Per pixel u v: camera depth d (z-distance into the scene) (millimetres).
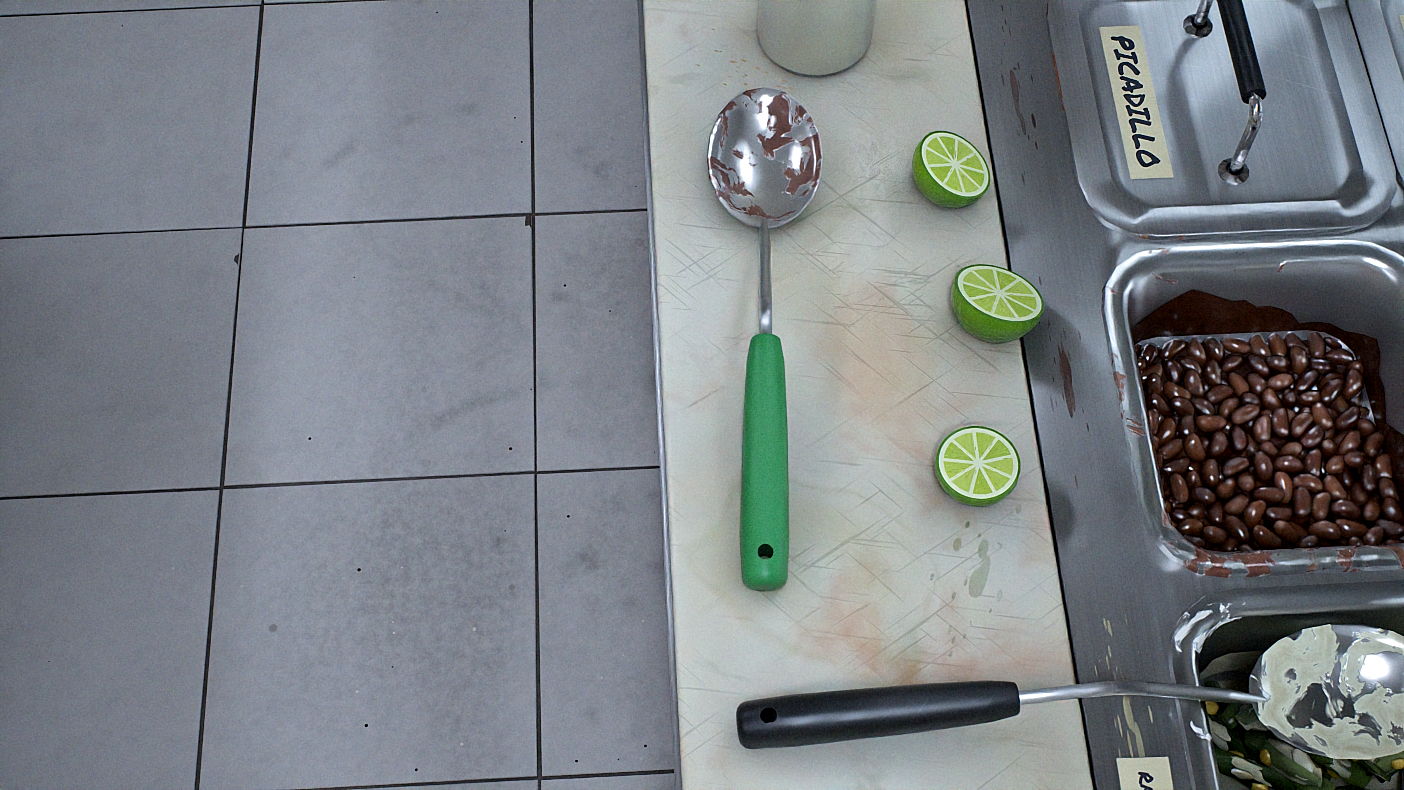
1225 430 889
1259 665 775
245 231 1990
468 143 2049
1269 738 803
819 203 890
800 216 887
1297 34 945
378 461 1851
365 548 1804
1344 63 929
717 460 821
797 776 749
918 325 856
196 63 2105
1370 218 882
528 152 2043
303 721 1716
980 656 775
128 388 1893
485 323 1932
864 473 818
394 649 1751
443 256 1974
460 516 1821
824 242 879
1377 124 910
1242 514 867
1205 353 911
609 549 1803
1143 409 832
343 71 2100
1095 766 751
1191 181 899
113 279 1959
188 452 1856
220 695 1729
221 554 1801
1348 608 786
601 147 2047
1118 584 791
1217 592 789
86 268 1966
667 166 901
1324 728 772
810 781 748
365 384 1896
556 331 1928
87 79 2094
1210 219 881
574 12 2144
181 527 1814
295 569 1793
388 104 2076
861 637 779
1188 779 748
